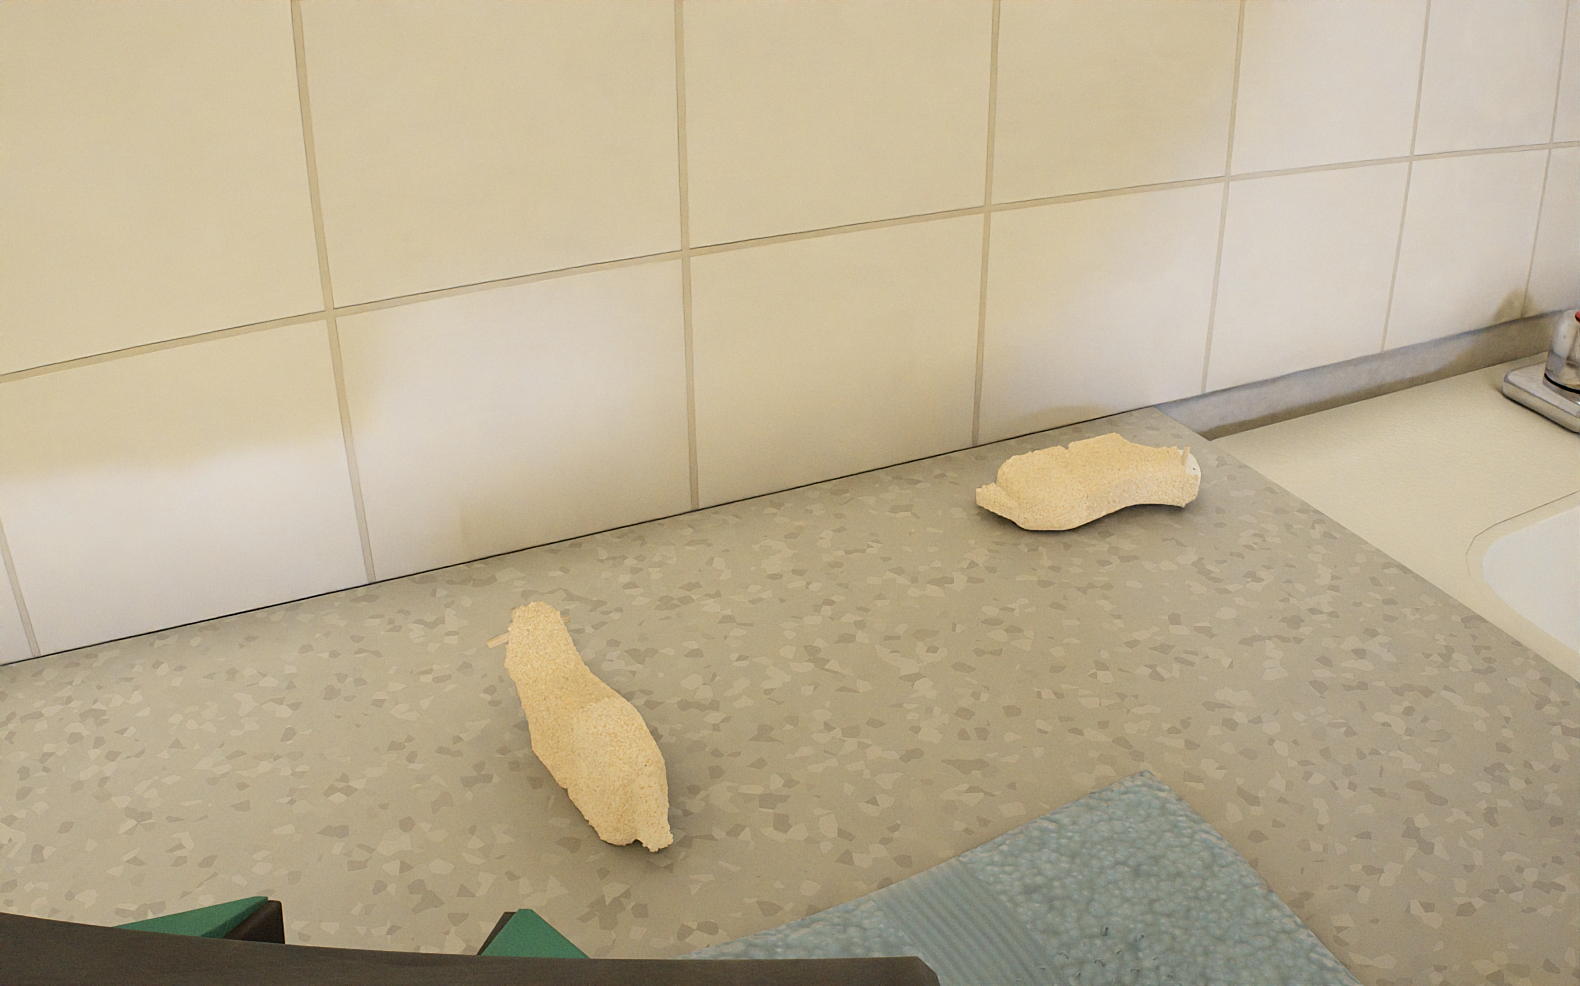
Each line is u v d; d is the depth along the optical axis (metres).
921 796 0.339
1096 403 0.530
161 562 0.393
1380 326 0.589
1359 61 0.520
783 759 0.353
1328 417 0.580
